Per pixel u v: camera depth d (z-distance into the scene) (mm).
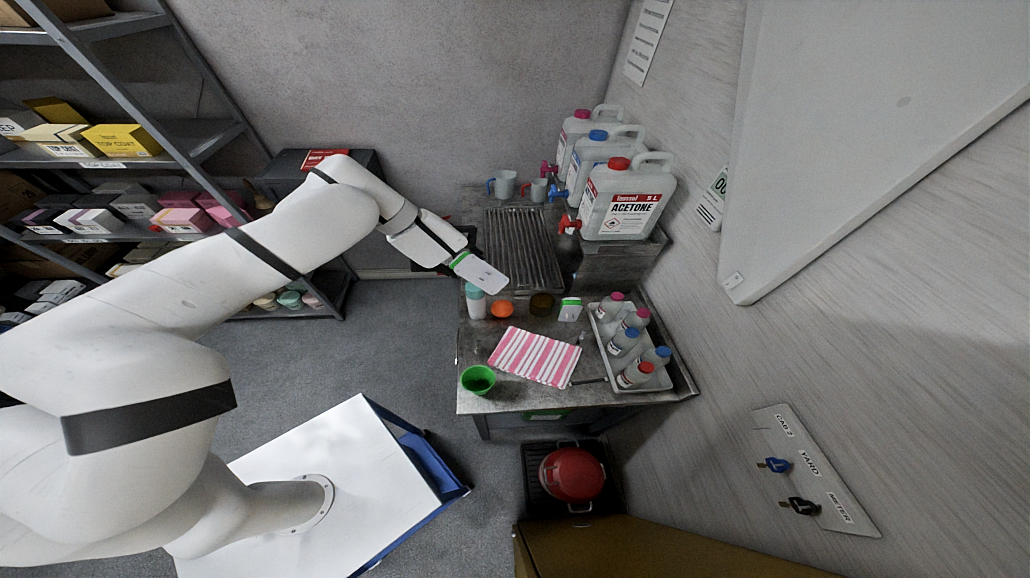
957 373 354
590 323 1025
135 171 1427
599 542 829
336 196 339
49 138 926
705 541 752
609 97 1239
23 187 1343
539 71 1187
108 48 1039
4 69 1068
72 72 1089
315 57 1100
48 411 207
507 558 1240
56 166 980
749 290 585
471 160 1498
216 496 437
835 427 484
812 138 453
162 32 1013
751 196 562
